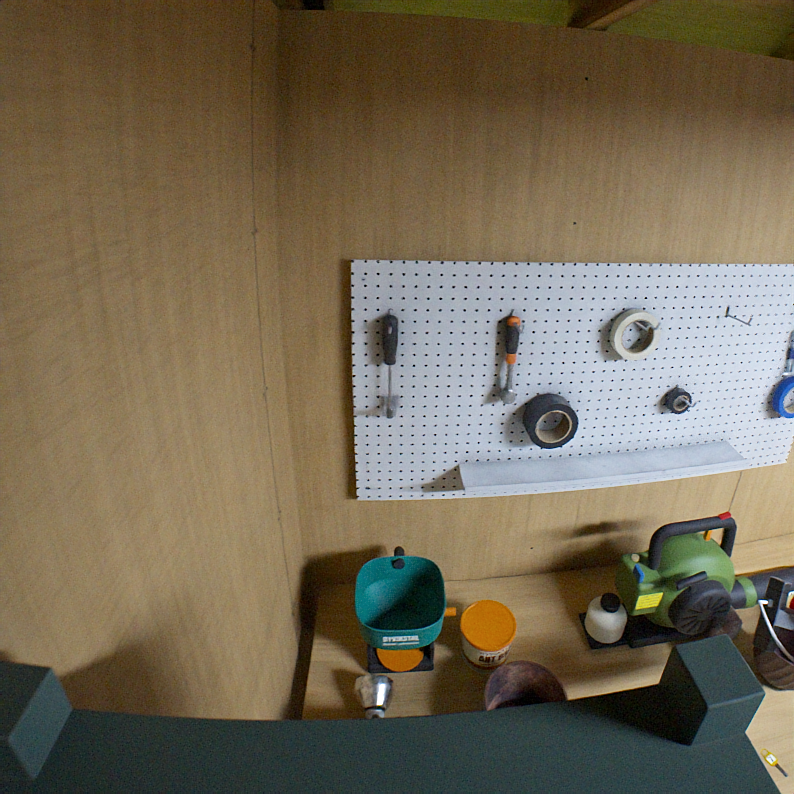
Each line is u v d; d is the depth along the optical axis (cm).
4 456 23.2
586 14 88.8
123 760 18.9
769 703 82.3
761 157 101.5
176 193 47.7
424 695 87.0
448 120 92.4
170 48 44.0
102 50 32.7
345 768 20.2
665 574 95.5
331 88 88.6
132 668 33.4
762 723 78.4
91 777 17.8
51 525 26.5
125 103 36.7
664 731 22.1
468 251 98.6
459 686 89.3
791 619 66.9
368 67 88.6
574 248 101.0
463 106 92.1
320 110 89.3
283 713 80.6
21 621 22.6
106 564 32.1
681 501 121.4
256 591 70.9
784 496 126.9
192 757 19.7
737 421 114.1
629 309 102.5
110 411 34.8
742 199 103.2
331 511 109.3
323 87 88.4
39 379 26.7
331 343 99.7
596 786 19.6
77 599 28.0
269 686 73.1
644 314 99.7
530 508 115.4
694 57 94.8
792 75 98.1
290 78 87.4
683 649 23.8
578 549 120.9
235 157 66.3
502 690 84.7
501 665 92.8
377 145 92.0
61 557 27.1
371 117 90.7
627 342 104.6
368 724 22.5
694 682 21.9
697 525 96.4
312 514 108.9
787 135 101.1
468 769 20.5
